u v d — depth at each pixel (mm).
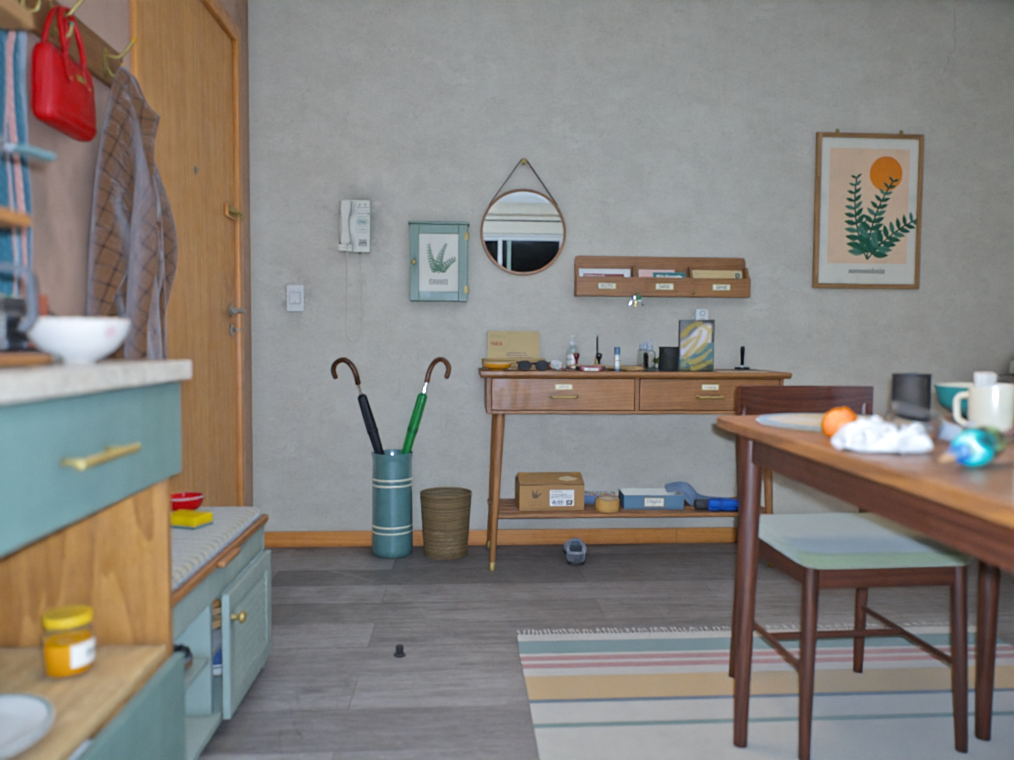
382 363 3283
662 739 1707
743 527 1638
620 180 3312
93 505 922
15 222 845
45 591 1192
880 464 1019
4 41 1344
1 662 1137
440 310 3288
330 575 2898
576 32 3267
